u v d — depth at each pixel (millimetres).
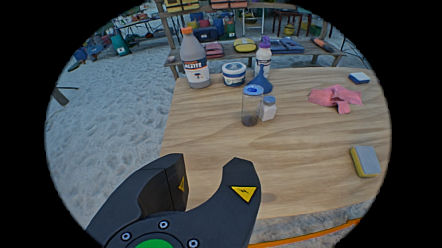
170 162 115
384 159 383
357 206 901
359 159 372
